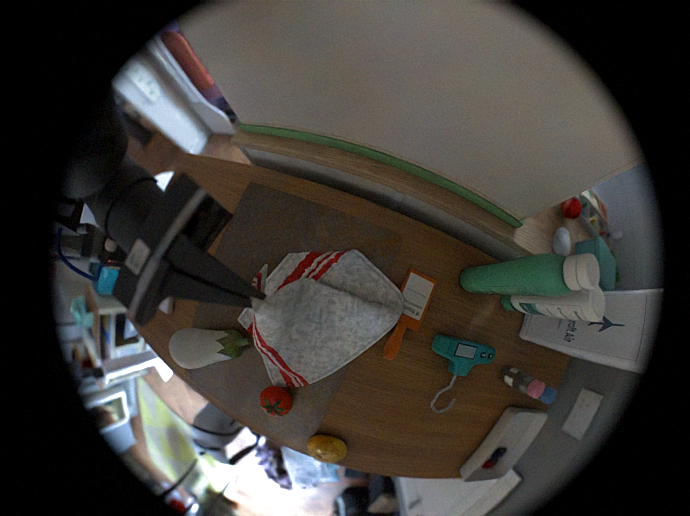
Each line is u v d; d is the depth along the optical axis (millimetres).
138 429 793
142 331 282
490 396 270
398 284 298
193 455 816
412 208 338
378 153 261
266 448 837
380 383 279
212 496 711
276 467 743
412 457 254
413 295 286
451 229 345
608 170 70
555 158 115
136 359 682
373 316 260
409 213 363
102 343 571
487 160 181
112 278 619
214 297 117
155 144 1234
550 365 272
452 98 128
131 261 65
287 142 288
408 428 265
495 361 279
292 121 245
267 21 75
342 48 108
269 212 311
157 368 929
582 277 90
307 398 272
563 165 114
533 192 178
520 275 156
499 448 239
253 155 343
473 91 109
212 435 534
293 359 261
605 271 186
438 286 298
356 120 211
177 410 895
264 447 839
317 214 310
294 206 312
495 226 268
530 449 274
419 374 280
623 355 65
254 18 68
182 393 923
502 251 319
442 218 322
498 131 135
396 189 295
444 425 264
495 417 262
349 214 312
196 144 1097
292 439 259
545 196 169
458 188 257
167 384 926
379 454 257
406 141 218
